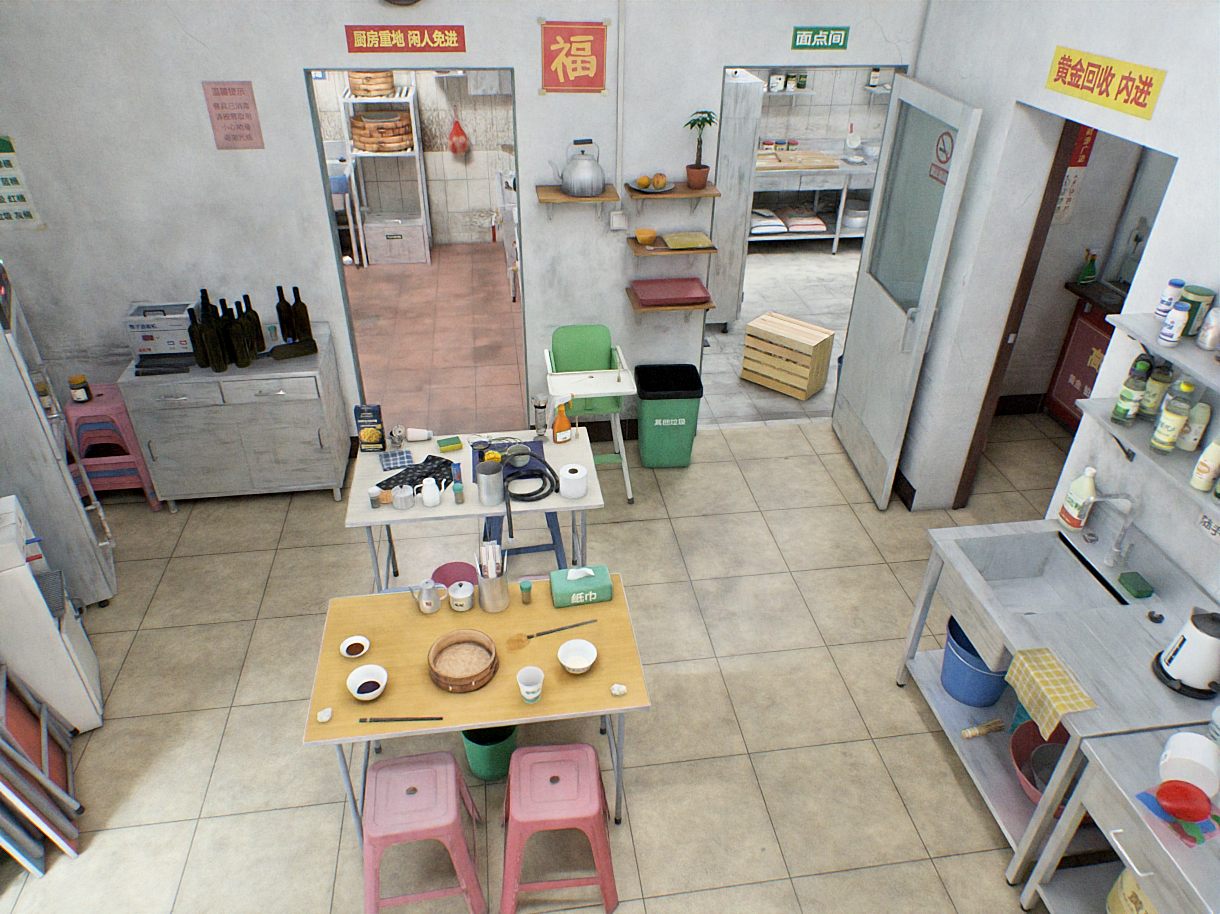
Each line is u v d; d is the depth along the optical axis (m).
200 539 4.258
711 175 4.312
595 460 4.437
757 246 8.110
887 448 4.405
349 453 4.881
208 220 4.067
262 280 4.263
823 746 3.263
